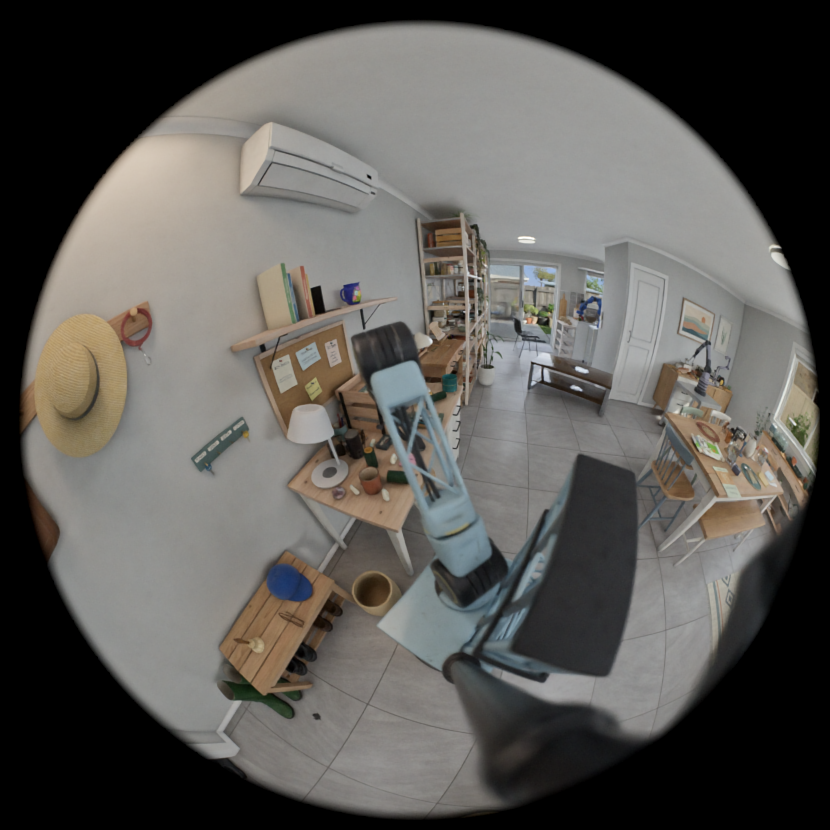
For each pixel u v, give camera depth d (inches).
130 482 10.44
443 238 74.26
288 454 37.84
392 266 61.89
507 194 50.27
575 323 151.73
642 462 63.25
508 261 167.25
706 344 43.07
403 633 14.83
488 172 36.42
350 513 31.91
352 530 58.87
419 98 9.38
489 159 29.26
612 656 2.73
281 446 36.09
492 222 88.01
